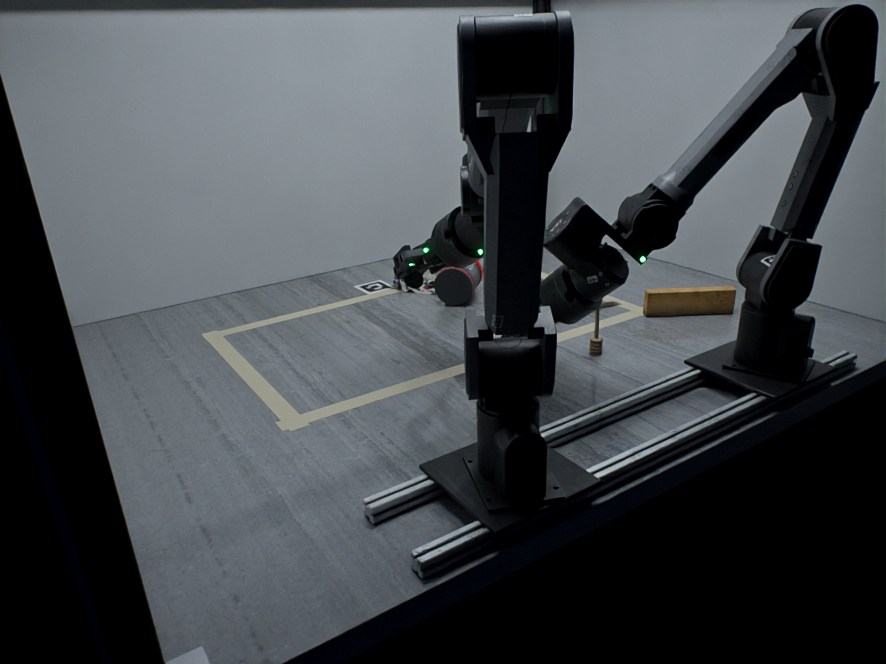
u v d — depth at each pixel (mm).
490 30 492
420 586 606
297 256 1432
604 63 1456
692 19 1258
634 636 1386
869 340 1045
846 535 1210
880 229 1076
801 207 819
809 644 1352
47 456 390
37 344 374
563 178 1649
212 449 832
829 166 800
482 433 678
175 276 1307
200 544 670
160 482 771
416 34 1421
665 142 1375
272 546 663
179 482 770
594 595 1493
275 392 964
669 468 758
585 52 1493
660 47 1330
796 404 877
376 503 686
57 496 399
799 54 753
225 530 688
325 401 934
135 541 679
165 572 636
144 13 1143
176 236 1285
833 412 967
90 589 430
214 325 1215
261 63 1270
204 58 1215
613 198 1530
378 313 1237
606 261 843
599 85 1483
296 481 762
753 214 1252
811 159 804
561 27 490
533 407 665
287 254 1418
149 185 1231
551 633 1256
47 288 362
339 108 1380
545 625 1248
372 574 622
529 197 524
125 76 1157
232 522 700
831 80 746
